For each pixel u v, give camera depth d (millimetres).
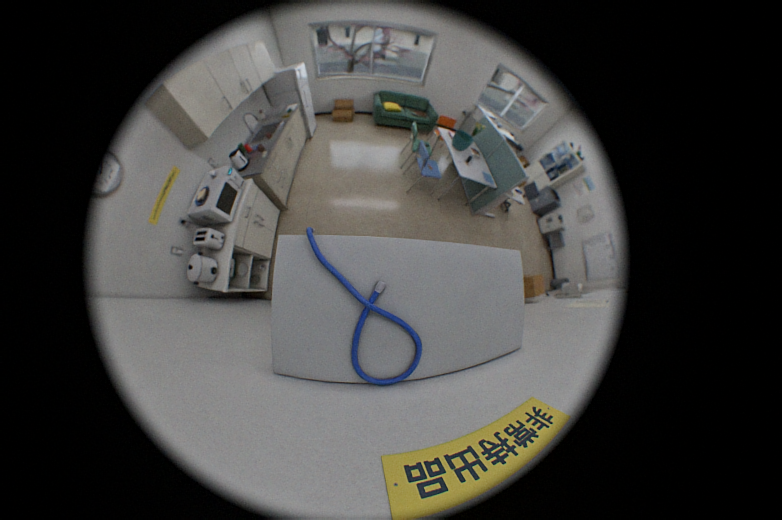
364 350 316
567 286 807
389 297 341
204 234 848
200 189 828
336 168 2169
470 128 2079
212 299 1081
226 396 160
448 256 362
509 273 355
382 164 2202
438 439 112
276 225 1852
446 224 2007
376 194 2074
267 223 1622
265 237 1608
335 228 1960
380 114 2169
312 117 2057
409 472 65
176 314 443
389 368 306
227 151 1084
